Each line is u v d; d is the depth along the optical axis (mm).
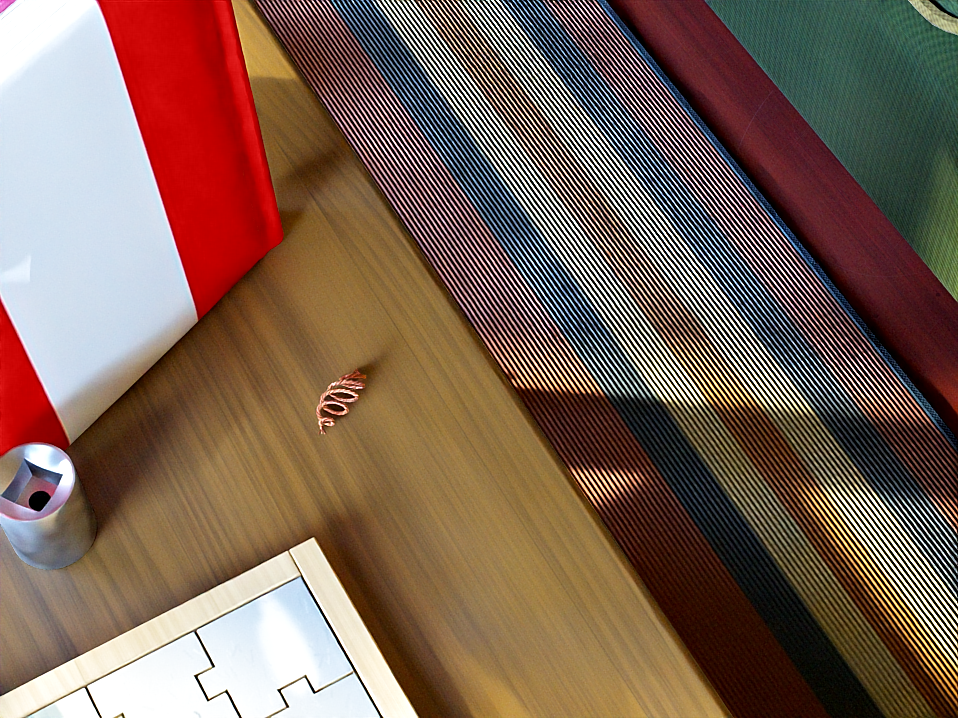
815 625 1166
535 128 1373
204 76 688
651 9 1437
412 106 1387
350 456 755
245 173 754
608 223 1328
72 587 728
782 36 1180
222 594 714
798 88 1194
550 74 1399
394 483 748
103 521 742
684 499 1214
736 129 1376
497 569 727
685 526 1204
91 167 660
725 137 1372
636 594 720
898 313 1290
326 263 803
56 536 711
